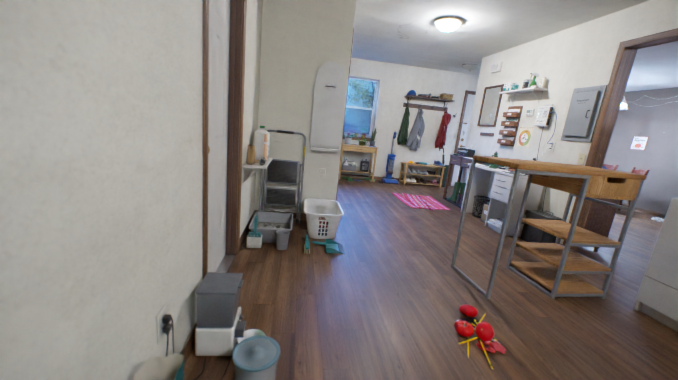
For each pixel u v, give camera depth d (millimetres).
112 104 710
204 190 1438
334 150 3208
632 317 2095
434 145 6576
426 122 6435
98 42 648
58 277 583
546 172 1963
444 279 2364
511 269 2640
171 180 1075
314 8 2948
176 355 929
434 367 1461
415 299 2038
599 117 2935
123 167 774
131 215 828
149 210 928
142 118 849
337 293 2013
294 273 2216
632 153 6255
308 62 3056
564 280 2420
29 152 501
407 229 3478
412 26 3831
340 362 1431
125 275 819
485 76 4858
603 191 2070
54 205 561
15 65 466
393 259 2632
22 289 506
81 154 621
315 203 3349
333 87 3102
